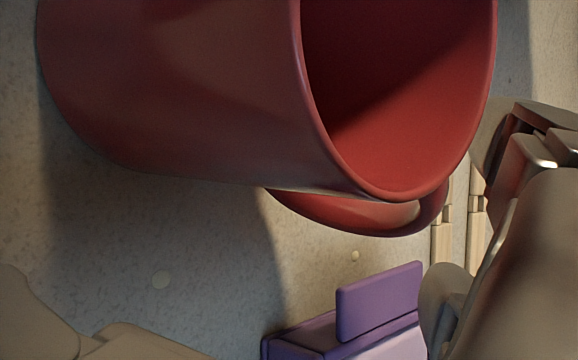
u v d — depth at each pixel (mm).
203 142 143
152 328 209
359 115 188
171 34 132
